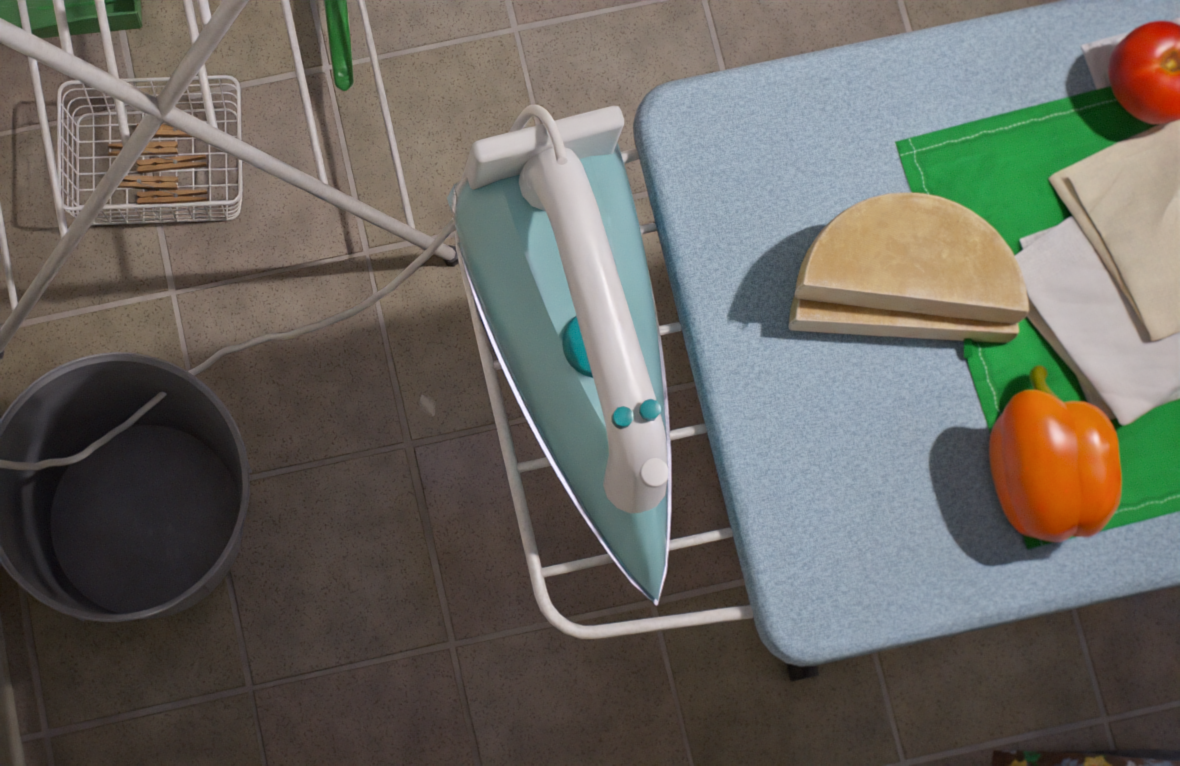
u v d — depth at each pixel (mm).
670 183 1423
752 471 1378
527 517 1391
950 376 1393
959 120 1433
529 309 1350
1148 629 2222
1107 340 1388
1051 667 2213
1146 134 1426
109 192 1793
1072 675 2211
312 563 2239
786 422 1386
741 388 1391
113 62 1746
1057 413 1315
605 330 1274
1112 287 1397
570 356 1331
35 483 2167
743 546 1372
